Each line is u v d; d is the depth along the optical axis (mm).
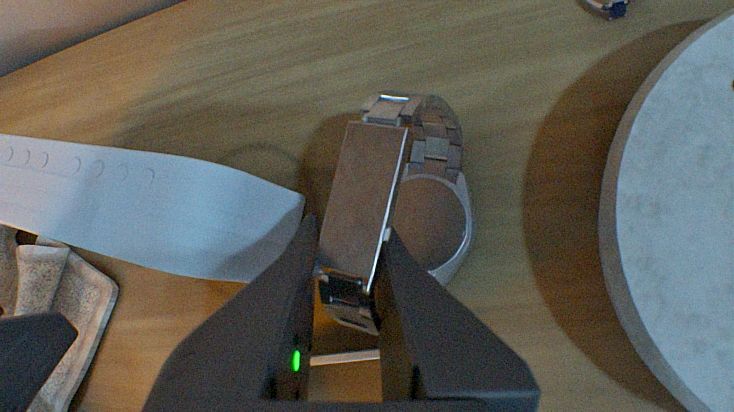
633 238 132
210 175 160
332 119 222
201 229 160
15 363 147
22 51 347
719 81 130
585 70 184
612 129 176
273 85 238
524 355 174
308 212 218
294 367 116
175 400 82
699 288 123
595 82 182
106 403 244
